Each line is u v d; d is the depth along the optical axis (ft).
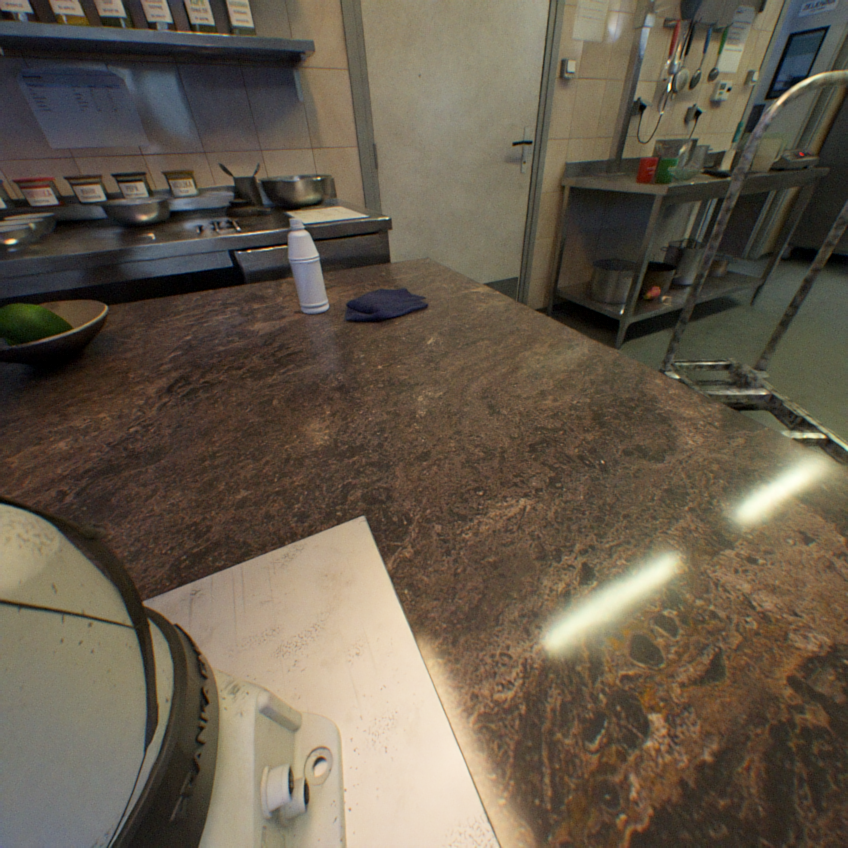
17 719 0.276
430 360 2.200
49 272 3.044
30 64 3.882
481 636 0.968
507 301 2.963
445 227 6.881
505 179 6.932
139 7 4.012
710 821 0.697
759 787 0.731
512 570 1.114
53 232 3.875
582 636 0.961
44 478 1.490
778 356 7.036
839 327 7.979
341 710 0.807
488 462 1.490
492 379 2.005
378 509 1.315
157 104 4.436
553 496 1.339
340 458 1.534
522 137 6.670
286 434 1.673
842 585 1.049
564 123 6.881
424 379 2.026
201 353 2.365
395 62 5.279
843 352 7.088
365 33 4.972
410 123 5.755
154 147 4.611
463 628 0.986
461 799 0.693
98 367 2.251
